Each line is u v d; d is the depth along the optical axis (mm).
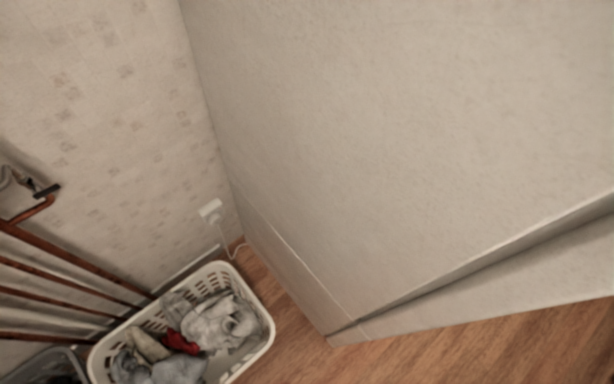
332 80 318
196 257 1431
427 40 215
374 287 555
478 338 1439
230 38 439
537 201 219
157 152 796
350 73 292
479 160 237
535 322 1487
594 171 181
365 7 238
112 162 724
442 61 215
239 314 1252
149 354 1158
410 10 212
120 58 567
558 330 1476
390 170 329
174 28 593
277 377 1320
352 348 1389
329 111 353
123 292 1208
